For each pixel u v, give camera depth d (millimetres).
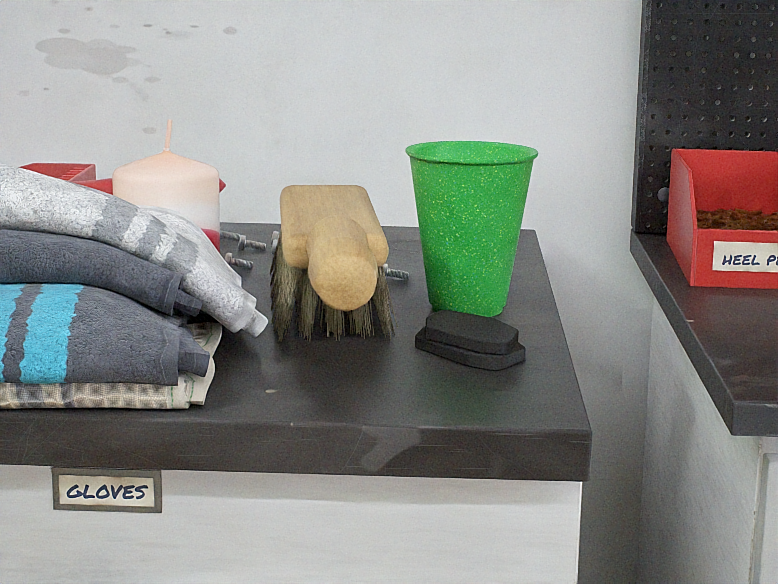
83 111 1275
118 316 785
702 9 1206
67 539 807
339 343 911
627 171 1268
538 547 798
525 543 797
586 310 1297
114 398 771
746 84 1218
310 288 914
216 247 1006
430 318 909
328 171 1278
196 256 866
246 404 793
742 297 1041
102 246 826
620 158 1266
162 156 993
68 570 811
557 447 763
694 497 1044
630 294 1292
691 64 1216
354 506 796
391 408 790
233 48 1258
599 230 1280
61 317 776
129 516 803
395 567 803
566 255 1286
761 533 835
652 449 1255
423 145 996
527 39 1246
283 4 1248
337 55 1256
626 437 1321
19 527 807
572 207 1277
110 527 805
